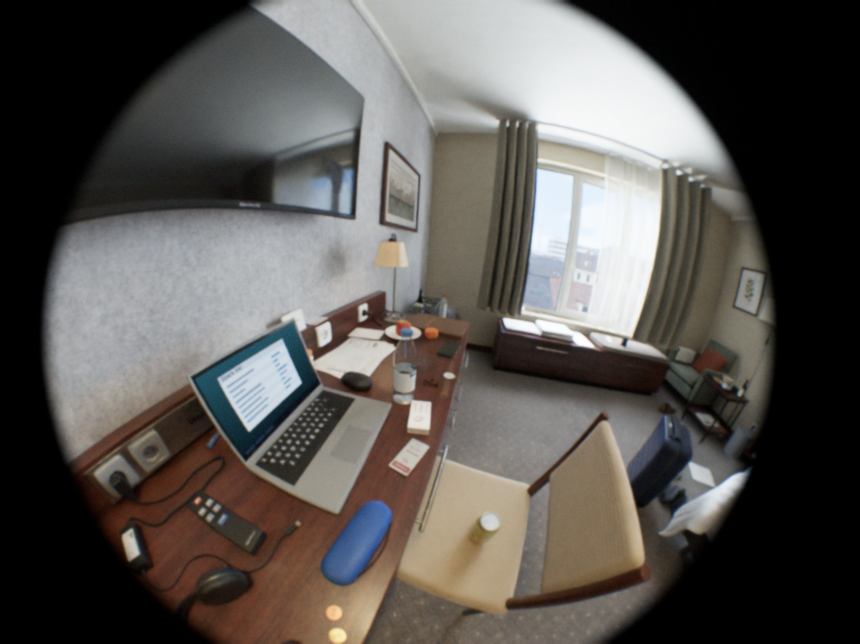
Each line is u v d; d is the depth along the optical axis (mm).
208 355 442
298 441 429
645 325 1527
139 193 151
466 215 2135
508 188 1590
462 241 2255
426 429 500
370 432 484
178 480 258
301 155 456
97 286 156
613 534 182
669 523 468
